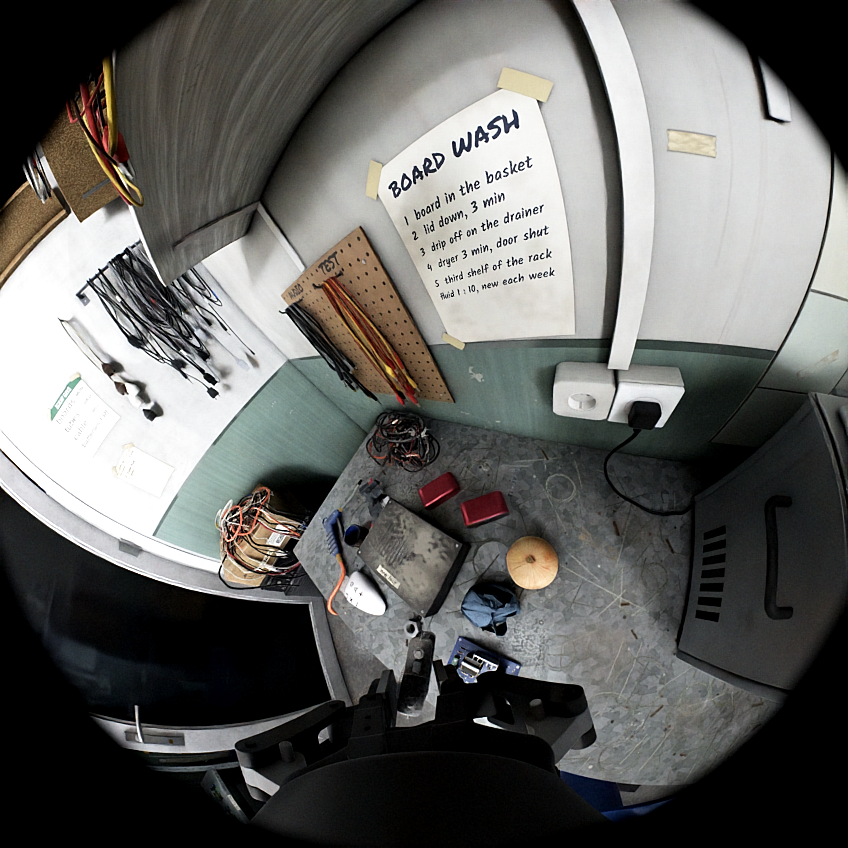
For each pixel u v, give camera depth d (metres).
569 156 0.116
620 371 0.235
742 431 0.176
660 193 0.098
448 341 0.368
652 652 0.137
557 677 0.178
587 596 0.246
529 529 0.363
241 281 0.548
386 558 0.371
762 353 0.110
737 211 0.062
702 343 0.159
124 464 0.404
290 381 0.978
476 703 0.053
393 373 0.444
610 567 0.259
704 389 0.189
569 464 0.410
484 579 0.334
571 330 0.245
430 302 0.322
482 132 0.126
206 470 0.678
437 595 0.298
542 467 0.432
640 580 0.221
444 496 0.450
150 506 0.472
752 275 0.083
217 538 0.689
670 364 0.201
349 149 0.174
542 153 0.122
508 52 0.062
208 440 0.689
